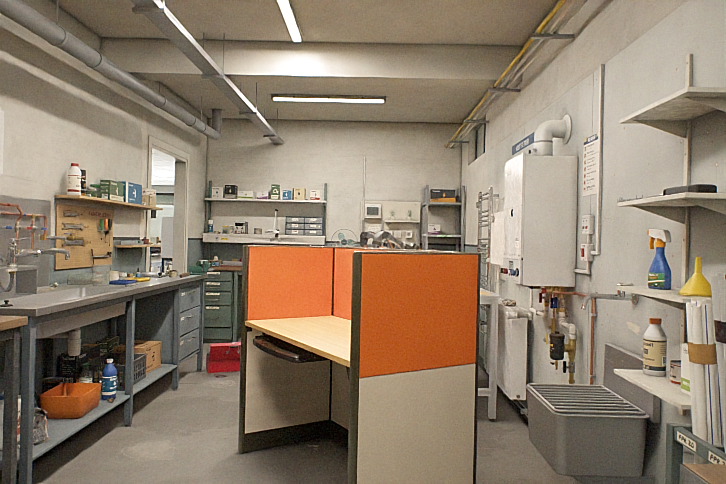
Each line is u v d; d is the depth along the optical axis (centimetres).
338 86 555.9
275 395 334.7
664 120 197.6
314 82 449.8
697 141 192.9
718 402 126.7
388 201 710.8
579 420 213.9
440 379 238.8
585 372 287.5
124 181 461.8
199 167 688.2
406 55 431.2
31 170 349.2
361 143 715.5
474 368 248.9
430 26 395.6
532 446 347.5
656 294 174.8
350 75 431.6
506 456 330.2
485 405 432.9
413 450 231.7
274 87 565.0
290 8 359.0
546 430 226.8
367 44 431.6
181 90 584.8
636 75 238.9
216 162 717.0
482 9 364.8
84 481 284.1
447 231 714.0
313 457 322.1
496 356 393.9
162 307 460.0
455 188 714.2
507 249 333.5
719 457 116.5
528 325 388.1
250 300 326.1
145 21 398.3
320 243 692.5
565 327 318.3
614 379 246.7
